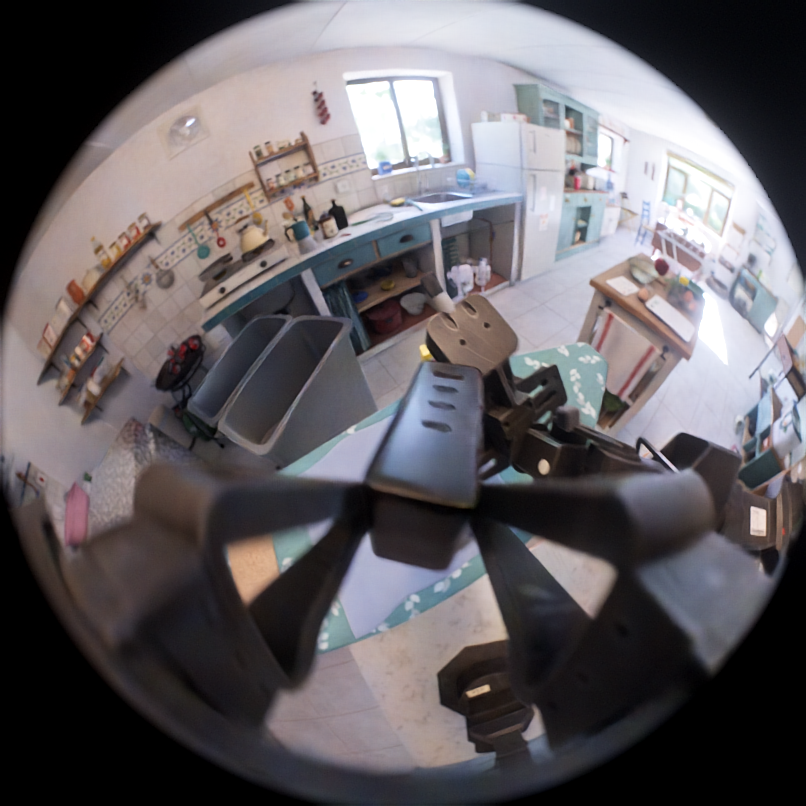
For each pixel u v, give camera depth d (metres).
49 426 0.499
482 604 0.377
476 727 0.137
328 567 0.053
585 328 0.960
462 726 0.203
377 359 1.905
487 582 0.401
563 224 2.041
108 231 0.543
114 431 1.318
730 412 0.978
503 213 1.664
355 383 0.929
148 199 0.637
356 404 0.967
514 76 0.839
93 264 0.578
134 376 1.286
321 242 1.246
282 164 1.034
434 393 0.106
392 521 0.070
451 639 0.344
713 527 0.058
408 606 0.329
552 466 0.136
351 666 0.798
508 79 0.875
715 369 1.228
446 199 1.641
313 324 0.869
